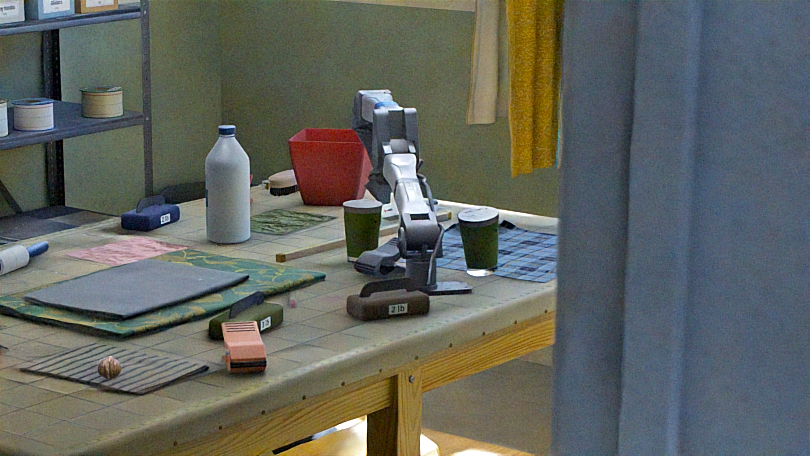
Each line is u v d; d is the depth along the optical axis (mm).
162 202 4742
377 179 4491
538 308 4042
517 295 4031
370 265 4155
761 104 952
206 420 3326
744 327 984
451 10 6636
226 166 4459
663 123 976
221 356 3606
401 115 4246
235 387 3441
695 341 1004
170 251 4441
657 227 991
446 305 3963
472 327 3874
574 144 1026
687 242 992
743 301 981
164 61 7146
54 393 3419
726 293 987
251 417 3417
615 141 1010
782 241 961
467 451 4910
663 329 1001
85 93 6368
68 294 3960
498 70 6239
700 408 1011
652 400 1015
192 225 4708
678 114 969
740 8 949
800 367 969
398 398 3844
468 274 4210
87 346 3662
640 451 1026
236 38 7293
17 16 5993
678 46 961
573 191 1033
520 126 6111
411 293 3897
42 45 6691
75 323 3796
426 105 6789
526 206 6607
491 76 6139
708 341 999
